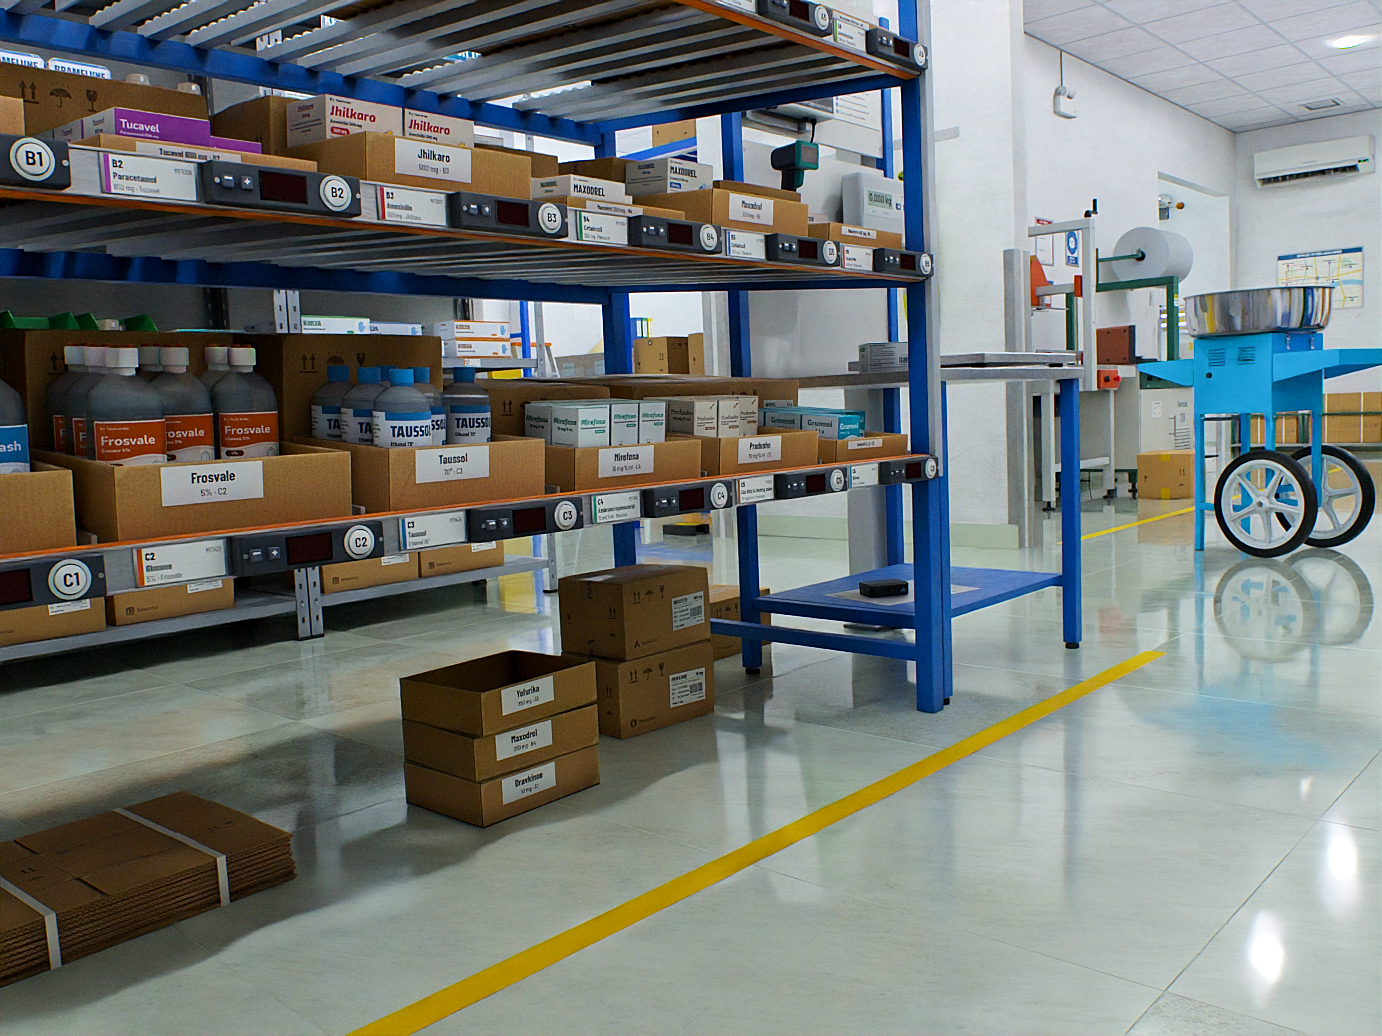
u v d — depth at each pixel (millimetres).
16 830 1783
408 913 1428
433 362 1648
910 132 2140
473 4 1783
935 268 2153
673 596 2240
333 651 3116
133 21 1825
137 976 1284
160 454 1211
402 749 2151
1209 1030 1080
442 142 1501
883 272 2018
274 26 1941
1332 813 1612
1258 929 1278
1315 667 2451
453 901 1459
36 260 1815
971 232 4581
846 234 2003
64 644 2814
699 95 2375
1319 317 3973
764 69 2152
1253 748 1923
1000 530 4617
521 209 1401
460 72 2173
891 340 3005
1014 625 3060
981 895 1406
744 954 1283
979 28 4465
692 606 2283
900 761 1949
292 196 1180
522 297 2549
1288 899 1348
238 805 1866
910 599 2501
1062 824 1626
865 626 3082
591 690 1885
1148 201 9013
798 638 2455
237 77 2050
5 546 1044
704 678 2290
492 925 1384
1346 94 9218
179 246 1721
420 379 1476
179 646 3283
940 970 1225
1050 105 7692
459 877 1535
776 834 1640
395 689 2640
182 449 1286
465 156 1402
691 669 2265
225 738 2277
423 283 2357
